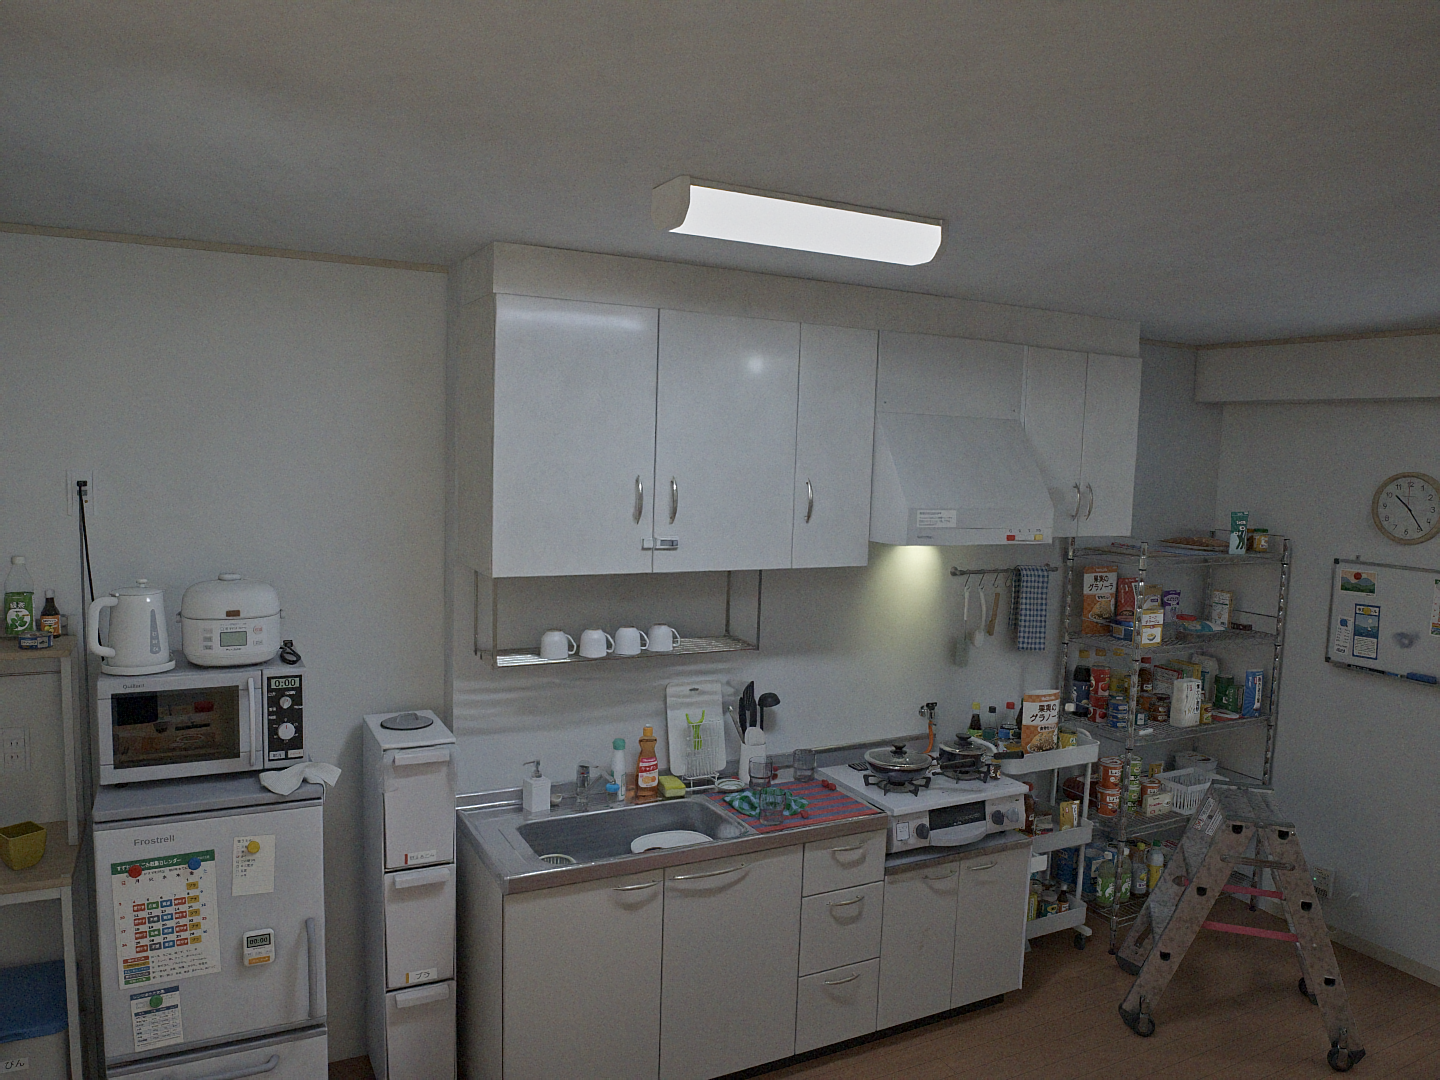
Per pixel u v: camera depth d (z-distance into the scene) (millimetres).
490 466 2649
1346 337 3776
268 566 2855
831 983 3076
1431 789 3721
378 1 1167
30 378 2545
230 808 2327
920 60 1301
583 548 2768
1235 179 1782
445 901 2818
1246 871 4406
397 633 3041
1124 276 2791
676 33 1241
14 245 2500
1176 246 2369
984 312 3357
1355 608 3961
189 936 2299
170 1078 2308
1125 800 3855
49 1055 2381
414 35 1267
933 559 3805
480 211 2263
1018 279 2910
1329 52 1207
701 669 3395
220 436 2766
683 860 2801
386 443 2972
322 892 2432
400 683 3059
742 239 2062
